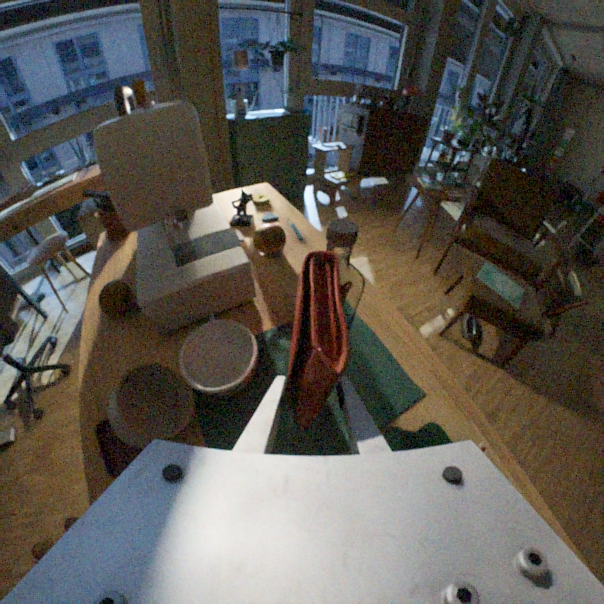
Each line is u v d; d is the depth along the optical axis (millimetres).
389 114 1773
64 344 1069
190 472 57
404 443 247
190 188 225
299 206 2067
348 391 151
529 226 1262
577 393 942
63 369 925
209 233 366
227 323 288
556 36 1440
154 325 309
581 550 416
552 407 910
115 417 179
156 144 177
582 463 673
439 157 2656
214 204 431
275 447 250
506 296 941
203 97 1228
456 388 298
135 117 159
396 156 2204
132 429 171
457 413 274
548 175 3867
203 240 358
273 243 417
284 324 360
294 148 1746
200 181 225
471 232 1225
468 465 53
